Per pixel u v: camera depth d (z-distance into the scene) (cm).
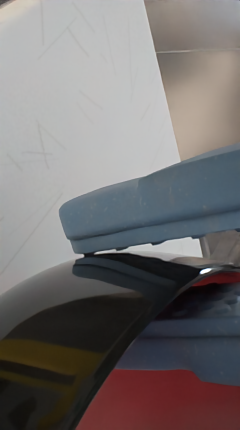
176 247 22.5
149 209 9.4
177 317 9.7
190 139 94.3
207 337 9.3
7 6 15.2
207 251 24.7
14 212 14.8
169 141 21.2
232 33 135.5
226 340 9.0
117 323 7.7
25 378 7.3
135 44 18.7
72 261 10.3
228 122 95.4
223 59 118.5
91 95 17.0
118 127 18.4
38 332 8.0
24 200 15.1
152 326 10.0
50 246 16.2
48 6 15.1
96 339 7.5
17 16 14.3
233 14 146.7
